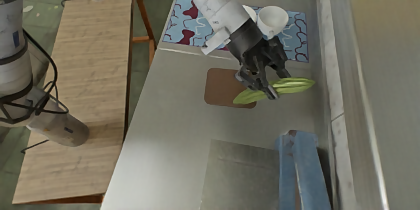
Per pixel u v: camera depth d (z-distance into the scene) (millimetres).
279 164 519
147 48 1841
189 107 649
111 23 1044
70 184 714
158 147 594
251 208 472
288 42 759
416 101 104
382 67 113
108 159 750
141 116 636
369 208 91
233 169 509
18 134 1502
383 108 102
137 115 638
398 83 109
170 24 802
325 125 553
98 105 845
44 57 1708
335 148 518
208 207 473
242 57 429
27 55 360
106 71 917
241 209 471
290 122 625
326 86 599
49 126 608
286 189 491
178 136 608
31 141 781
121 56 953
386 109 102
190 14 825
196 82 688
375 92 106
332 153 515
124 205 530
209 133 611
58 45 984
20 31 291
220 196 483
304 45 753
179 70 710
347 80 122
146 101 659
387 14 130
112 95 865
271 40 467
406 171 89
